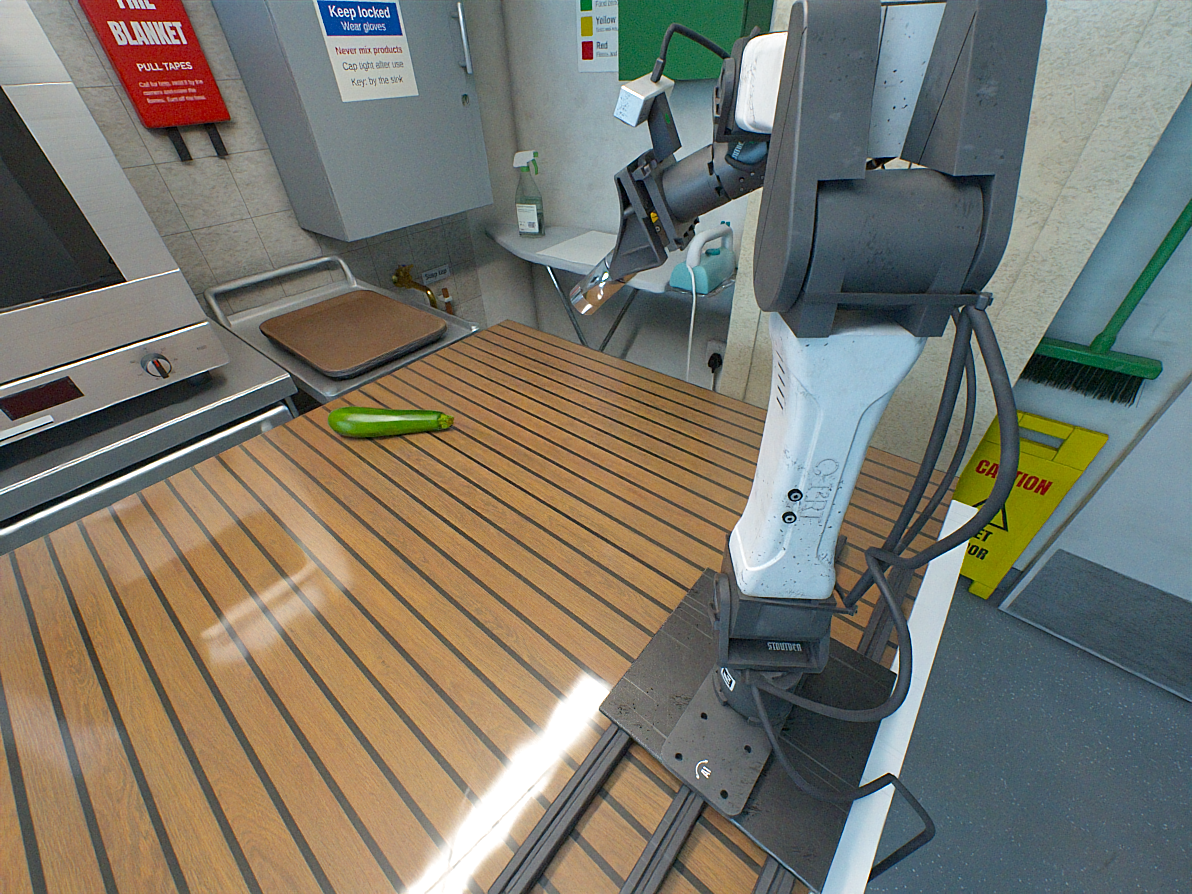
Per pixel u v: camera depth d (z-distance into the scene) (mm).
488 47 1655
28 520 739
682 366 1903
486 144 1786
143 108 1079
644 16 1225
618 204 1724
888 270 211
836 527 303
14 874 378
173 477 750
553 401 872
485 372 965
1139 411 1104
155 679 497
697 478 698
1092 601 1274
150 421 826
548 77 1654
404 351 1115
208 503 701
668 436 778
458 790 410
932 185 204
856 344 233
